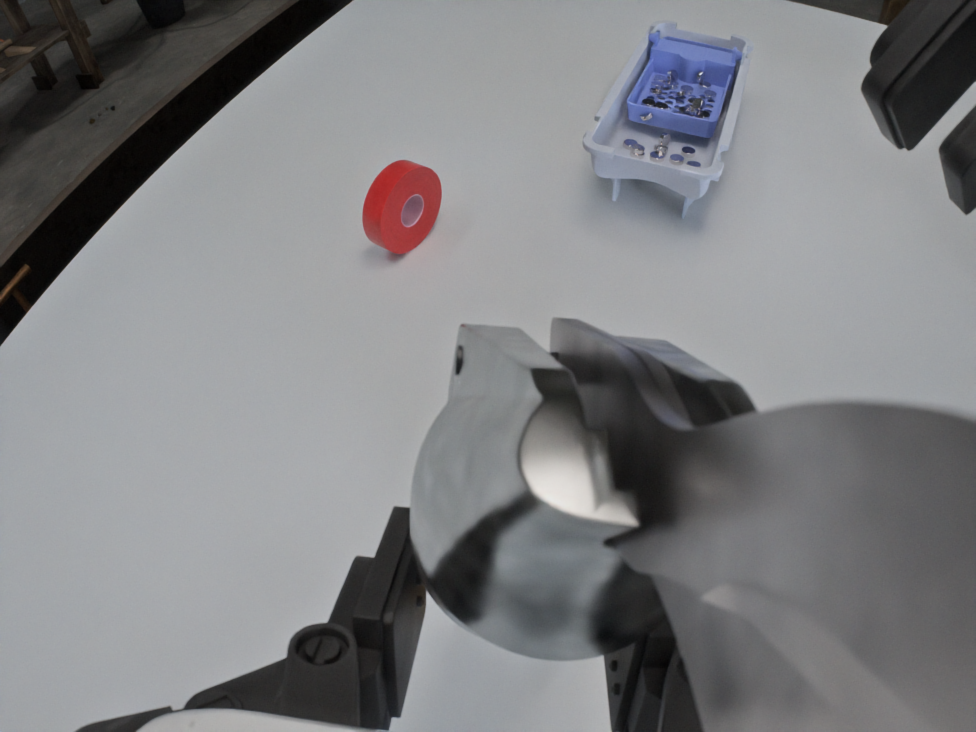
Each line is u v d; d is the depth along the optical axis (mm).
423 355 430
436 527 80
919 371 388
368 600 109
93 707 290
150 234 543
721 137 447
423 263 485
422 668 305
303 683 91
